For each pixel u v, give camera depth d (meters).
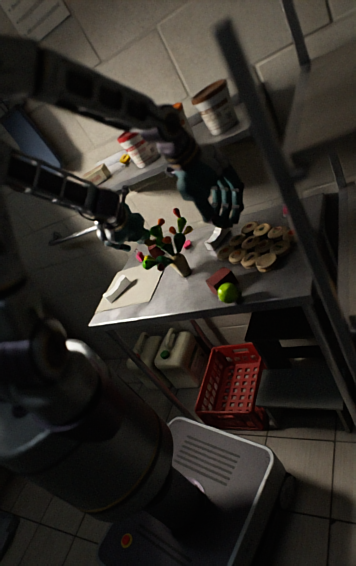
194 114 1.227
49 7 1.126
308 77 0.862
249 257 1.185
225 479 1.347
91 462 0.880
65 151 1.507
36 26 1.179
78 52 1.202
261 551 1.272
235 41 0.461
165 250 1.269
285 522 1.407
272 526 1.313
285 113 1.142
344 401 1.320
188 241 1.480
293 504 1.438
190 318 1.204
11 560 1.920
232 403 1.921
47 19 1.153
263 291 1.068
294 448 1.592
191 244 1.473
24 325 0.643
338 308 0.735
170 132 0.797
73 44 1.188
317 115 0.669
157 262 1.241
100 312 1.474
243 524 1.207
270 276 1.099
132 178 1.180
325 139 0.537
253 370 1.991
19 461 0.819
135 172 1.199
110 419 0.872
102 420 0.846
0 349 0.660
